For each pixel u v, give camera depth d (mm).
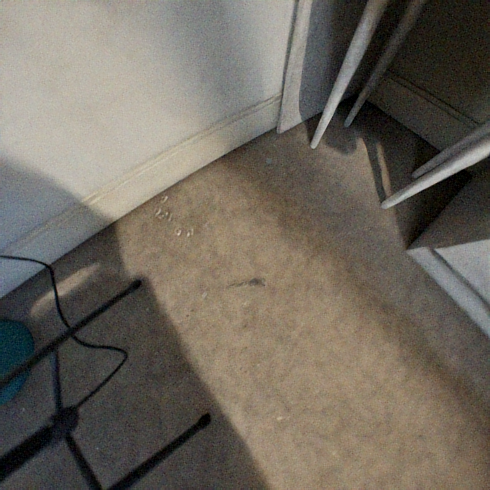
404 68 419
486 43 288
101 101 220
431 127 441
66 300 340
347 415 262
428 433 246
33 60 154
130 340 312
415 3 237
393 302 321
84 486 235
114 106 234
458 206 342
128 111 251
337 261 353
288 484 234
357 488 228
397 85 447
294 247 366
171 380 288
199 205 409
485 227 226
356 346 298
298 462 243
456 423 248
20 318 329
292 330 312
